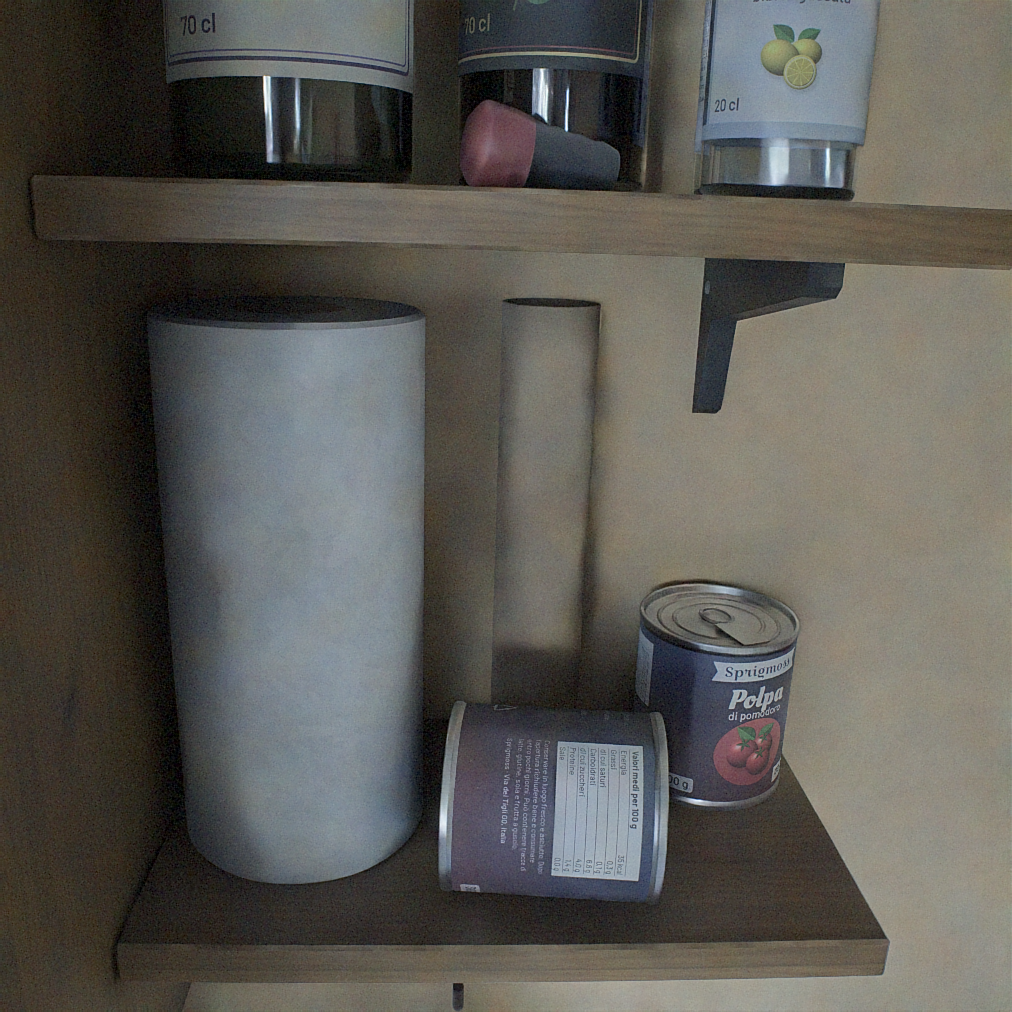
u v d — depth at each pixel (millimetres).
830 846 418
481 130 290
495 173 296
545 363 406
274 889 381
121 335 351
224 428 328
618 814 348
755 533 493
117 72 339
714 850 414
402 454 358
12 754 269
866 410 476
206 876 386
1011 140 441
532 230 280
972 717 531
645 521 488
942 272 458
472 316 454
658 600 475
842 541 496
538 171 300
